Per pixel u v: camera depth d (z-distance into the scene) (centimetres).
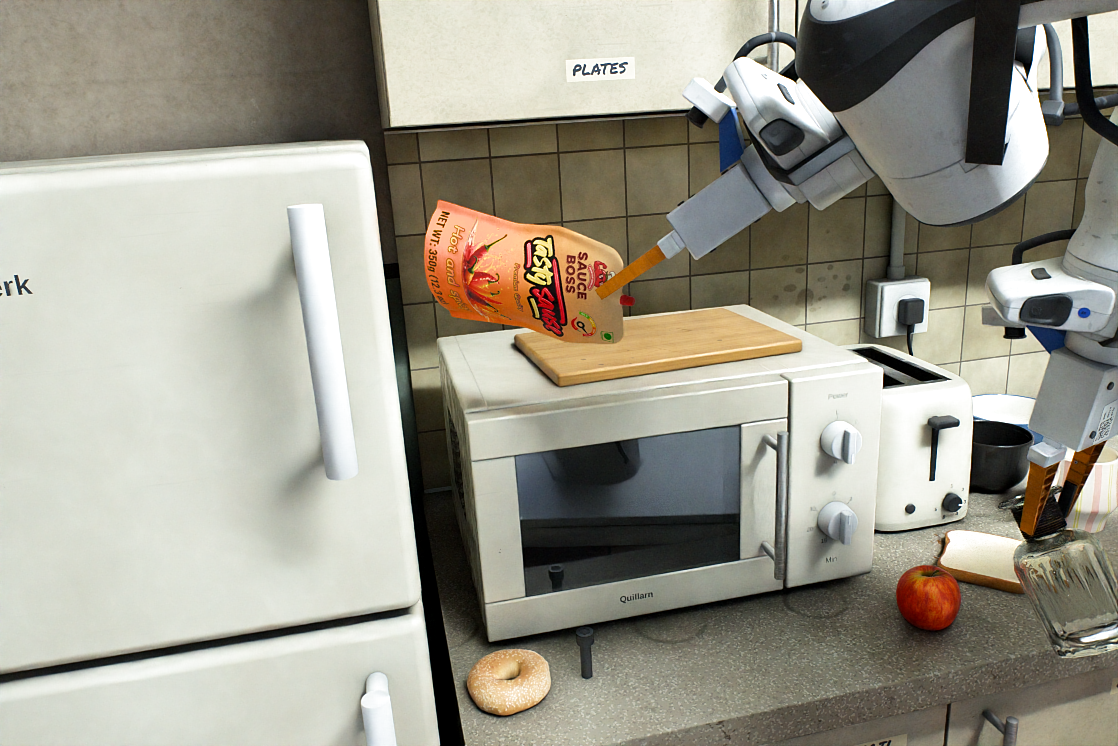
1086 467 67.6
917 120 47.5
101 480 60.2
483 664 85.4
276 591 65.4
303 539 64.7
